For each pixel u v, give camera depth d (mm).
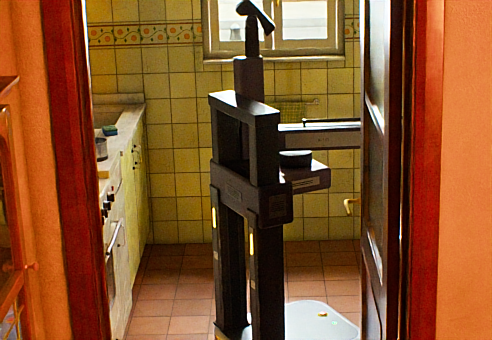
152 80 5647
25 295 1924
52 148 2523
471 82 2452
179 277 5471
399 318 2728
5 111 1812
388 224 2708
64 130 2494
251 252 3886
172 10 5523
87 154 2551
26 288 1926
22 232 1909
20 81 2471
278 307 3960
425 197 2531
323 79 5628
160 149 5771
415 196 2535
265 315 3941
